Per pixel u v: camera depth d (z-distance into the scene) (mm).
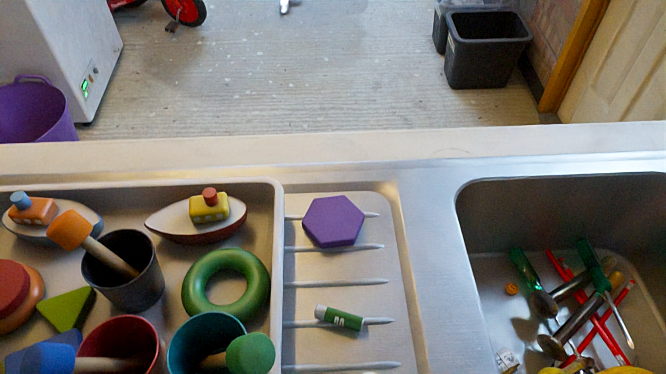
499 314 652
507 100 2098
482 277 689
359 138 650
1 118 1792
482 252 712
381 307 493
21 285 466
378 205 580
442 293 496
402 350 464
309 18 2550
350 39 2417
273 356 360
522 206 640
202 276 489
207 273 494
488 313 653
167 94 2143
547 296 613
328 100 2107
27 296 475
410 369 452
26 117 1843
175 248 535
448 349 457
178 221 520
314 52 2346
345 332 476
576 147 636
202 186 550
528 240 696
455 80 2104
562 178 604
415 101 2098
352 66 2269
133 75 2236
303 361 457
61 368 353
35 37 1650
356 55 2326
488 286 680
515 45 1959
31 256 529
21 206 501
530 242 700
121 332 425
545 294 615
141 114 2056
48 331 473
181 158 628
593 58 1746
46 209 509
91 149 641
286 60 2304
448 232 546
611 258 685
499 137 650
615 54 1625
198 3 2340
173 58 2322
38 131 1894
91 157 631
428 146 639
